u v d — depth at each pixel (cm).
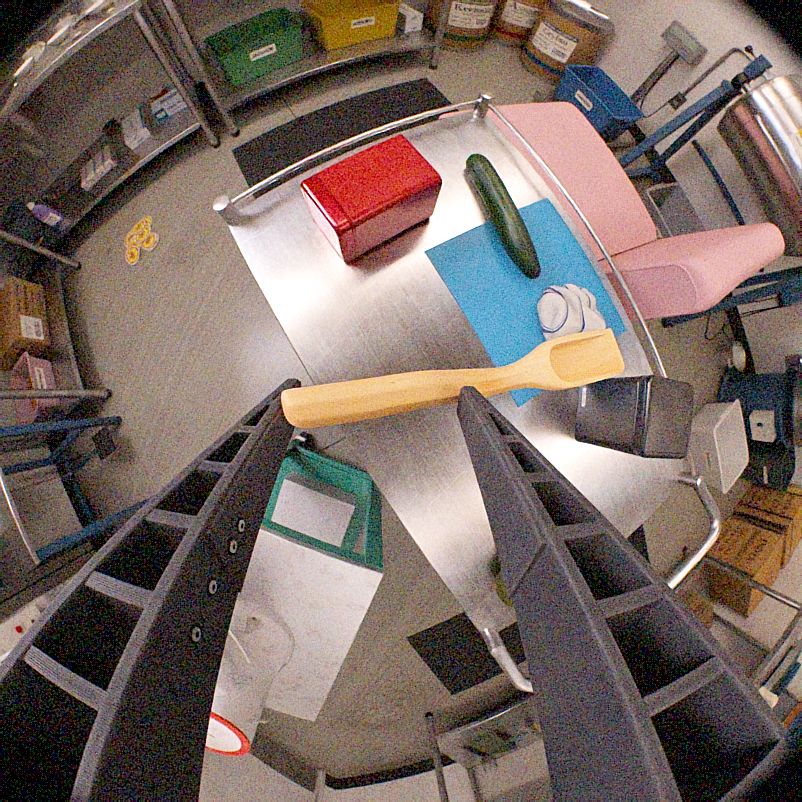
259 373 115.6
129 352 110.6
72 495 102.0
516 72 120.0
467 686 124.7
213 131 109.8
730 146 53.6
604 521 5.1
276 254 35.9
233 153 111.1
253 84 91.5
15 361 73.8
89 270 106.9
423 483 37.8
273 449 7.9
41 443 90.6
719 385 132.5
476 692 125.8
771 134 31.9
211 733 20.6
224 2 57.1
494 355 37.9
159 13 43.8
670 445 26.5
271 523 45.0
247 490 6.2
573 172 73.5
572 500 5.9
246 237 35.5
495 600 38.9
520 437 8.0
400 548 120.8
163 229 110.1
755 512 119.6
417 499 37.8
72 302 106.4
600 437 33.4
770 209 51.8
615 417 31.0
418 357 37.4
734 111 39.2
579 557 5.2
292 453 95.6
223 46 76.9
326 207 27.8
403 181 28.3
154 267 110.5
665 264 39.6
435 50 102.6
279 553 41.8
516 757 105.7
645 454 26.2
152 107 80.6
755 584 77.4
